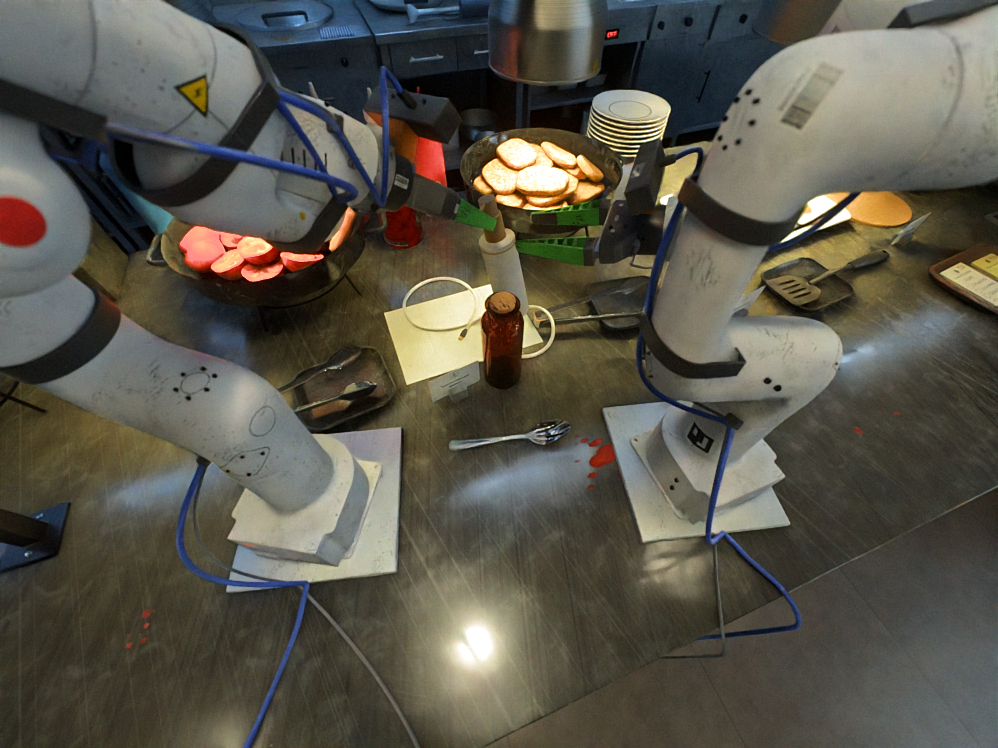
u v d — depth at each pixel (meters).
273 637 0.460
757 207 0.234
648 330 0.358
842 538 0.526
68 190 0.189
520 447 0.601
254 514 0.459
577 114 3.010
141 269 0.836
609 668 0.444
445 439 0.608
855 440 0.610
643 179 0.422
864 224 0.936
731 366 0.329
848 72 0.197
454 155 2.552
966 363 0.697
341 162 0.355
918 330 0.743
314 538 0.444
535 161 0.794
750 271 0.264
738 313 0.733
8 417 0.628
